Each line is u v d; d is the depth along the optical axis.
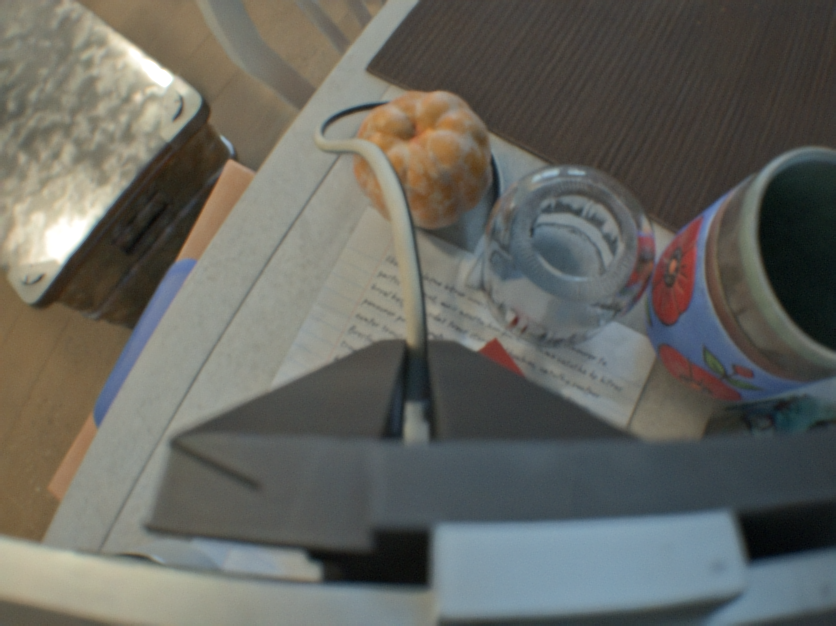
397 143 0.253
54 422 1.054
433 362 0.100
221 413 0.058
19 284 0.744
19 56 0.851
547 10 0.326
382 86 0.322
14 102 0.826
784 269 0.242
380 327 0.291
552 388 0.279
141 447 0.285
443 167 0.250
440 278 0.294
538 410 0.063
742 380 0.194
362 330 0.291
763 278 0.155
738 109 0.305
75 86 0.819
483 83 0.317
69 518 0.278
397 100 0.262
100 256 0.822
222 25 0.400
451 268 0.295
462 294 0.292
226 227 0.309
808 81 0.307
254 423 0.054
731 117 0.304
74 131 0.798
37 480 1.028
